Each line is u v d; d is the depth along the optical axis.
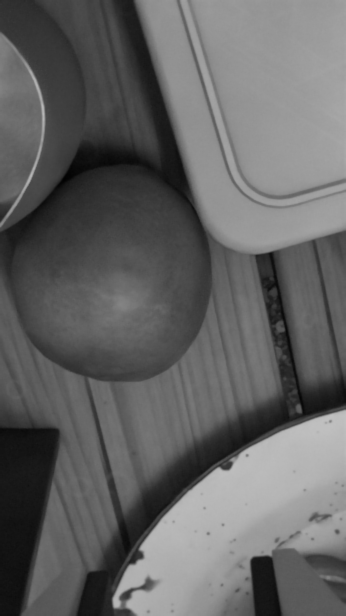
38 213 0.440
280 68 0.418
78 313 0.421
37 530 0.417
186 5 0.411
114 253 0.418
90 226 0.422
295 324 0.497
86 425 0.506
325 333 0.497
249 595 0.523
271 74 0.419
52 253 0.424
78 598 0.106
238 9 0.413
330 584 0.503
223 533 0.502
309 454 0.492
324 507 0.509
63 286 0.421
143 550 0.499
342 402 0.504
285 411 0.507
